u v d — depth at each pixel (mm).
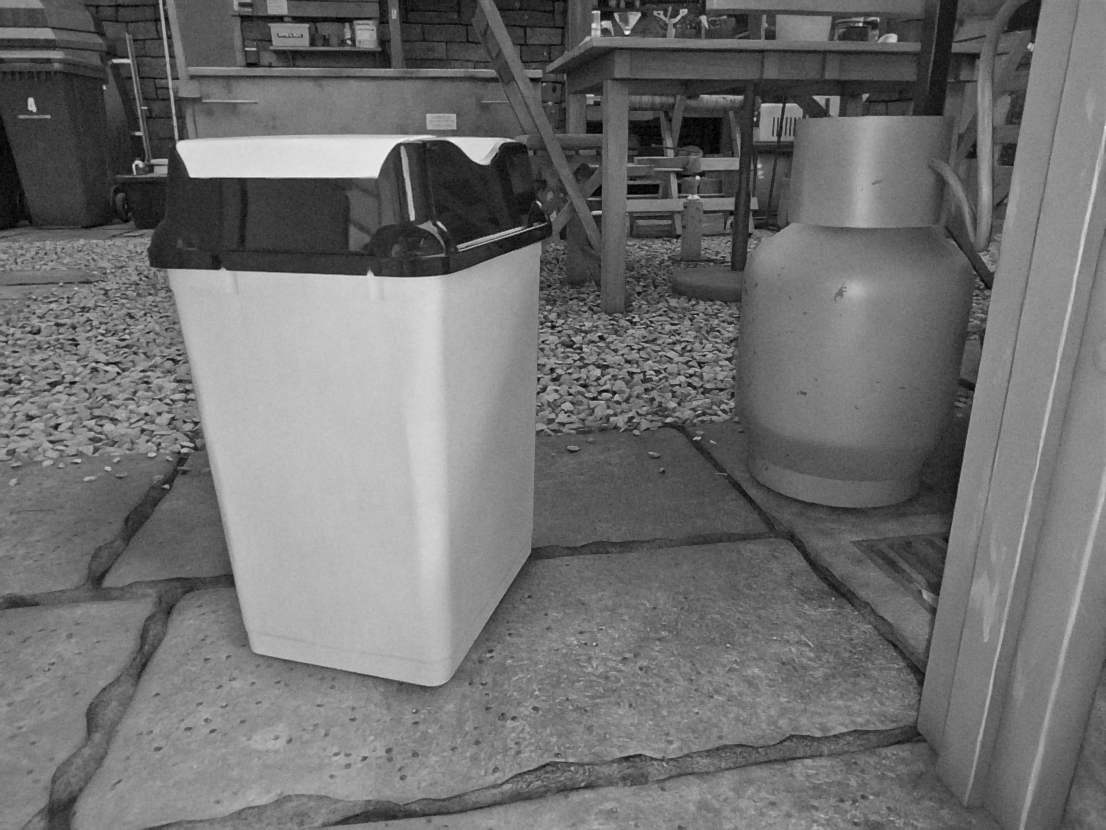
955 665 598
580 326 2213
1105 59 421
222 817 570
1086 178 438
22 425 1398
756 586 874
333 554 683
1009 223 516
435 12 6581
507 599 851
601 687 713
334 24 6479
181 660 754
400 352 595
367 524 661
